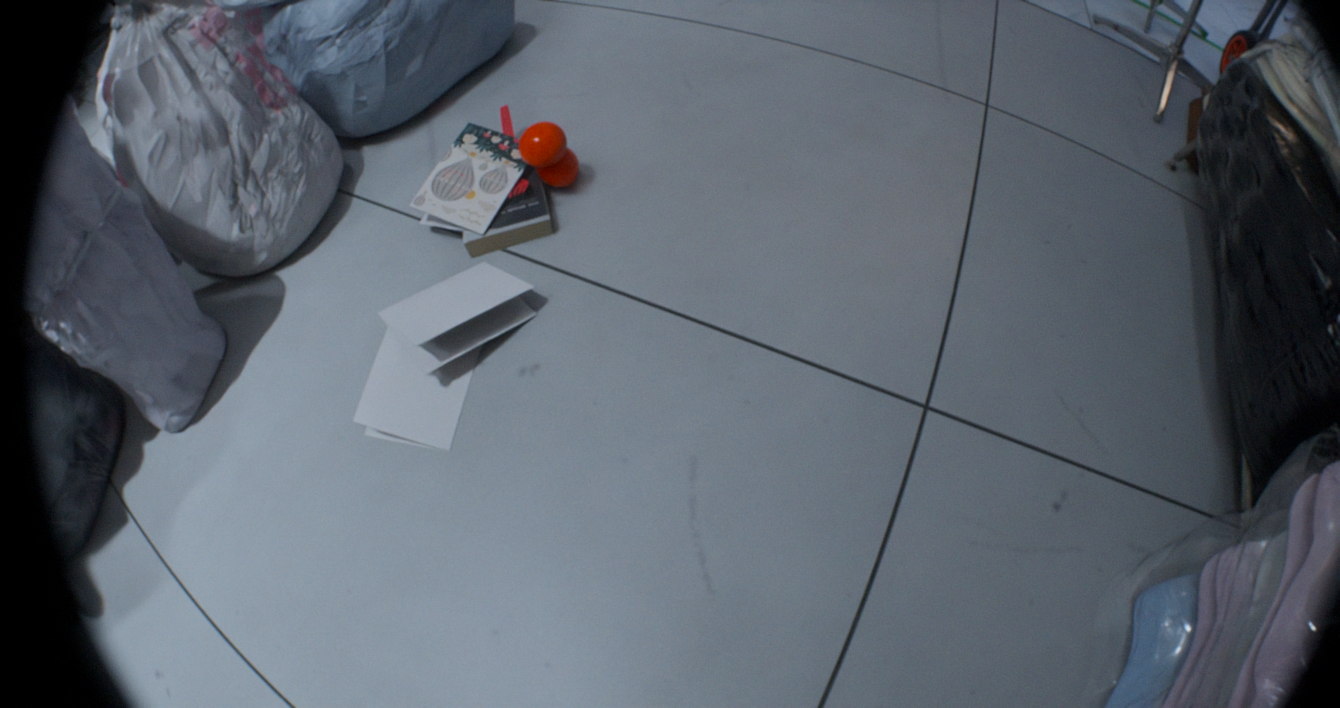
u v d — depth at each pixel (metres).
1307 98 0.380
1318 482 0.286
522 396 0.630
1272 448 0.427
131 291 0.468
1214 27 1.337
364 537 0.540
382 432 0.603
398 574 0.522
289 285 0.715
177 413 0.572
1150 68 1.065
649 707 0.466
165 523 0.520
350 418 0.612
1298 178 0.367
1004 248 0.739
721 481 0.582
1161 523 0.532
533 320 0.680
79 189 0.353
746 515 0.564
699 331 0.672
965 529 0.549
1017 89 0.945
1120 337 0.665
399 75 0.787
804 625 0.506
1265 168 0.427
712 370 0.646
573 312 0.686
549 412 0.620
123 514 0.516
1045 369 0.643
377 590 0.512
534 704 0.464
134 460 0.561
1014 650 0.479
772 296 0.696
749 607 0.517
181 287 0.564
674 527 0.558
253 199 0.626
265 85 0.605
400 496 0.566
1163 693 0.350
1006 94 0.933
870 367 0.647
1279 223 0.409
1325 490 0.263
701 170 0.806
